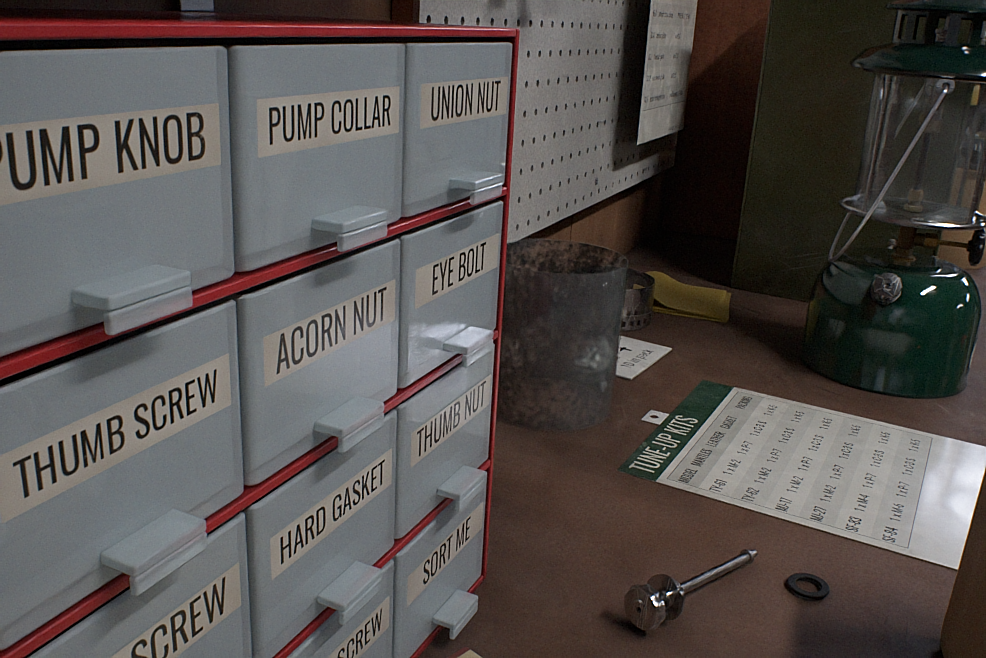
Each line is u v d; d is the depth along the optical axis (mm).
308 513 330
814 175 1035
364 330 342
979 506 442
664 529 578
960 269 829
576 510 595
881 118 777
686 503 611
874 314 800
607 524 580
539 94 812
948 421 763
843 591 522
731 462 670
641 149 1147
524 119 792
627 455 674
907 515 607
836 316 828
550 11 799
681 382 817
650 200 1322
